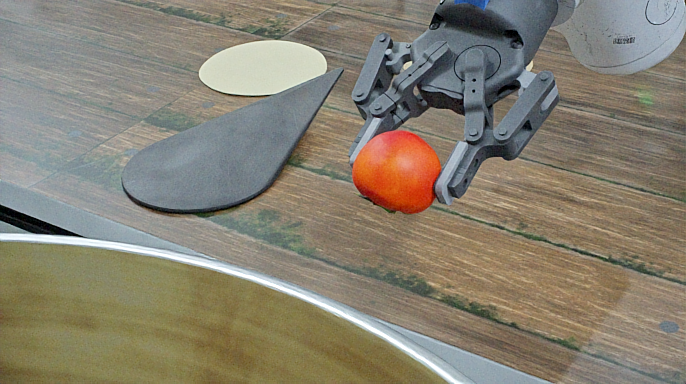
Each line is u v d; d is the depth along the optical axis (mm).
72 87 1294
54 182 1111
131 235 1041
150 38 1405
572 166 1094
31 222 1151
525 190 1060
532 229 1003
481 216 1025
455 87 747
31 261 498
